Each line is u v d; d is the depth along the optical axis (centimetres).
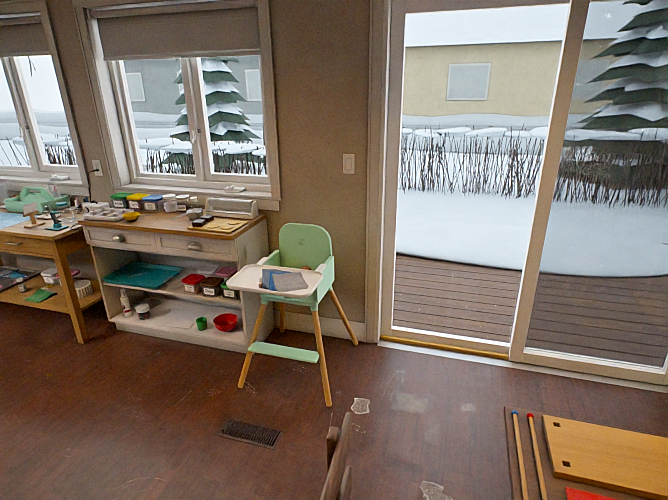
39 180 322.3
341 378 248.7
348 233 258.8
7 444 206.4
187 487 182.8
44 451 202.1
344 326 283.7
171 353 274.5
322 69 227.6
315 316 222.7
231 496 178.5
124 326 298.9
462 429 210.9
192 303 312.6
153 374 254.8
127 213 261.5
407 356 267.6
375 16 209.3
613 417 216.8
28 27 279.1
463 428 211.5
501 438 205.2
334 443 93.0
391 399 231.6
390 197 250.1
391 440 205.1
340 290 275.6
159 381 248.6
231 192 277.0
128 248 260.9
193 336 281.8
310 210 260.8
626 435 108.0
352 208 251.9
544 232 226.5
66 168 325.2
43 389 243.6
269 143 251.4
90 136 290.5
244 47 240.9
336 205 254.3
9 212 302.7
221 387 242.9
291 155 251.2
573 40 192.1
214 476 187.7
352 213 253.1
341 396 234.4
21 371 259.4
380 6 207.2
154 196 280.1
